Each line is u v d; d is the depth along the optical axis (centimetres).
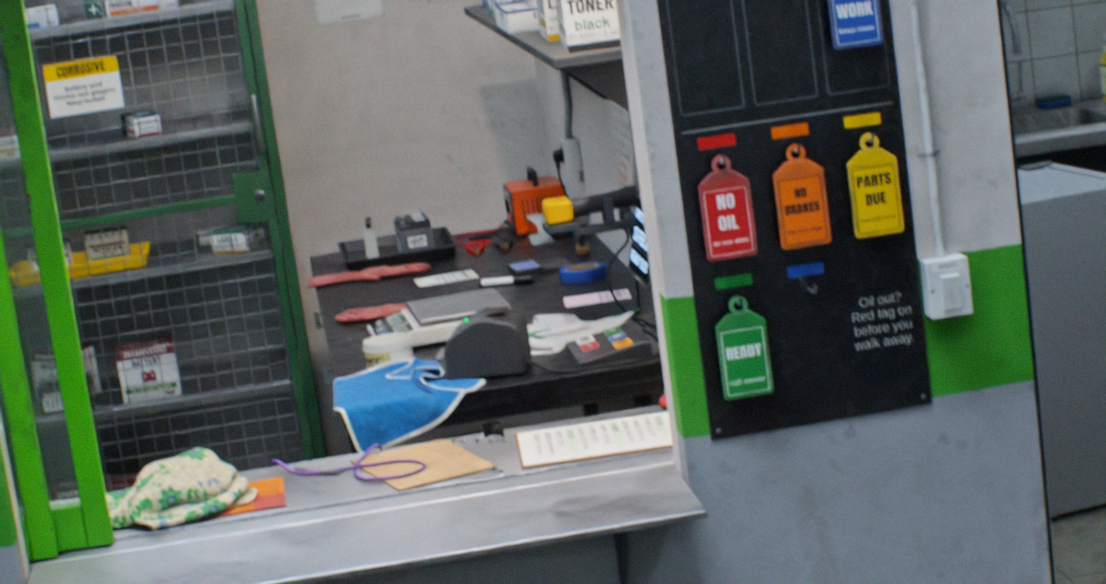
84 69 646.3
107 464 715.1
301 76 703.8
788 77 349.3
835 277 355.4
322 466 396.5
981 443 363.2
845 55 349.8
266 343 714.9
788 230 350.6
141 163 701.0
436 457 390.9
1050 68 731.8
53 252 356.2
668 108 348.1
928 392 360.3
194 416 715.9
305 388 669.1
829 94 350.5
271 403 718.2
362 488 379.4
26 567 356.3
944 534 365.0
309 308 716.0
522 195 640.6
